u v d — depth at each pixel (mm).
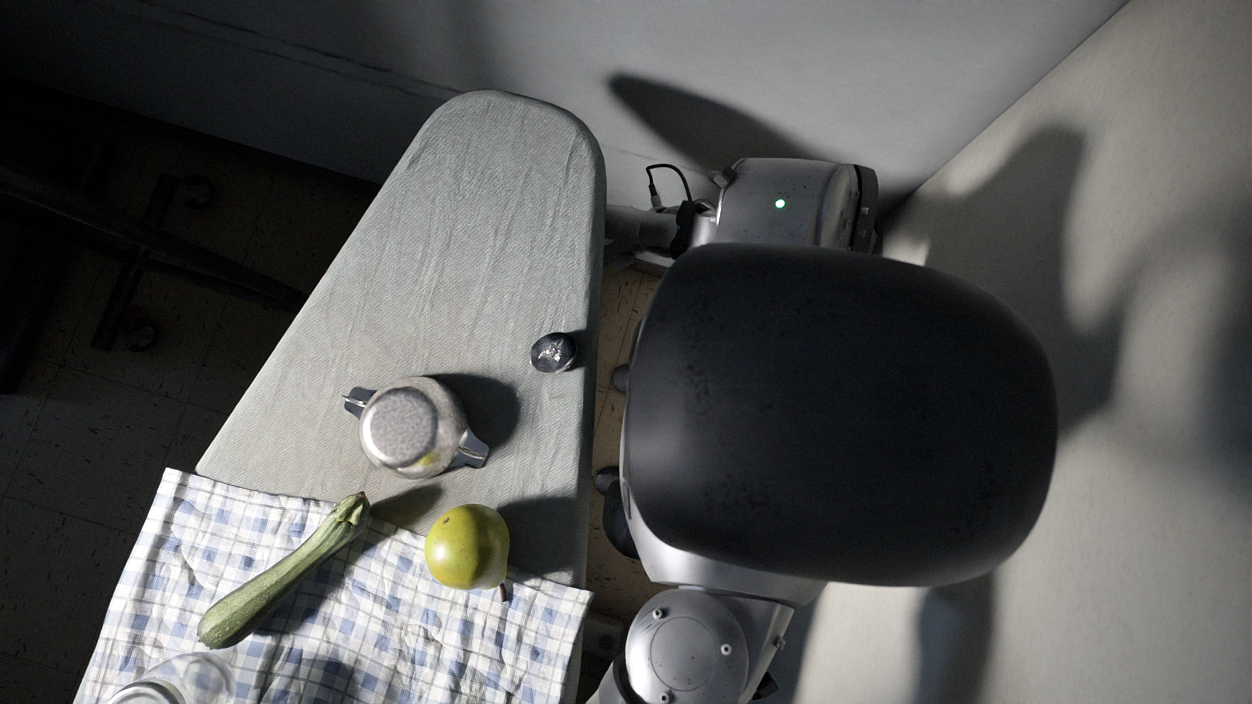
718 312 192
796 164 402
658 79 717
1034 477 184
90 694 564
